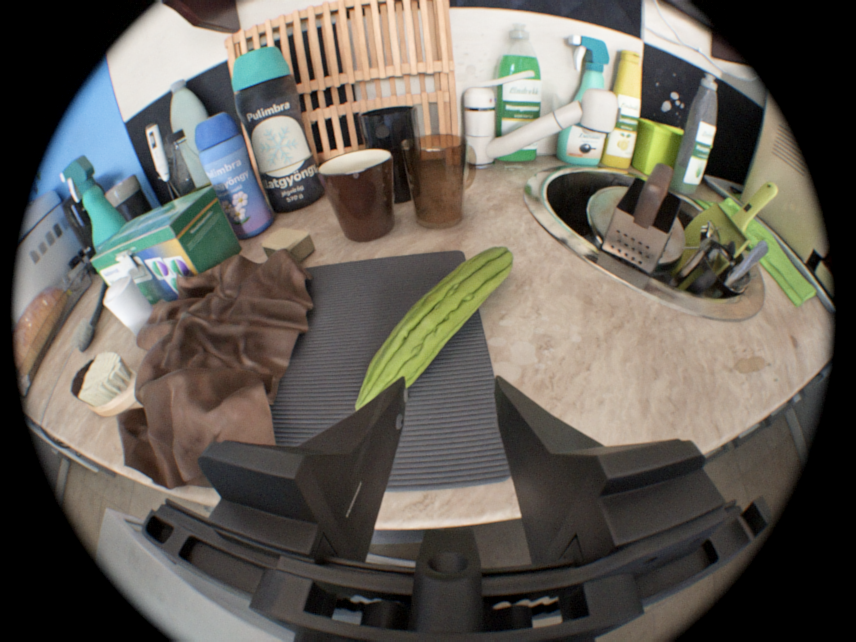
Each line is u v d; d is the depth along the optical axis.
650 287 0.241
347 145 0.508
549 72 0.400
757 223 0.313
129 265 0.243
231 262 0.278
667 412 0.159
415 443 0.169
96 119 0.293
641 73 0.363
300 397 0.196
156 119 0.370
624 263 0.275
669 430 0.150
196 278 0.267
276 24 0.288
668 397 0.167
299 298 0.257
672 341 0.199
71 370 0.230
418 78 0.419
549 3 0.294
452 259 0.289
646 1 0.229
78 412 0.182
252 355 0.206
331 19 0.318
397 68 0.366
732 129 0.388
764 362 0.159
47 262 0.338
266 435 0.151
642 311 0.226
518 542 0.756
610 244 0.275
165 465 0.137
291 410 0.189
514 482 0.090
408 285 0.268
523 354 0.210
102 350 0.253
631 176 0.451
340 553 0.057
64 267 0.411
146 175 0.458
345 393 0.196
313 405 0.191
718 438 0.134
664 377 0.178
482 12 0.322
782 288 0.217
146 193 0.490
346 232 0.326
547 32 0.339
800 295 0.195
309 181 0.407
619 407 0.170
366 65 0.359
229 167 0.305
